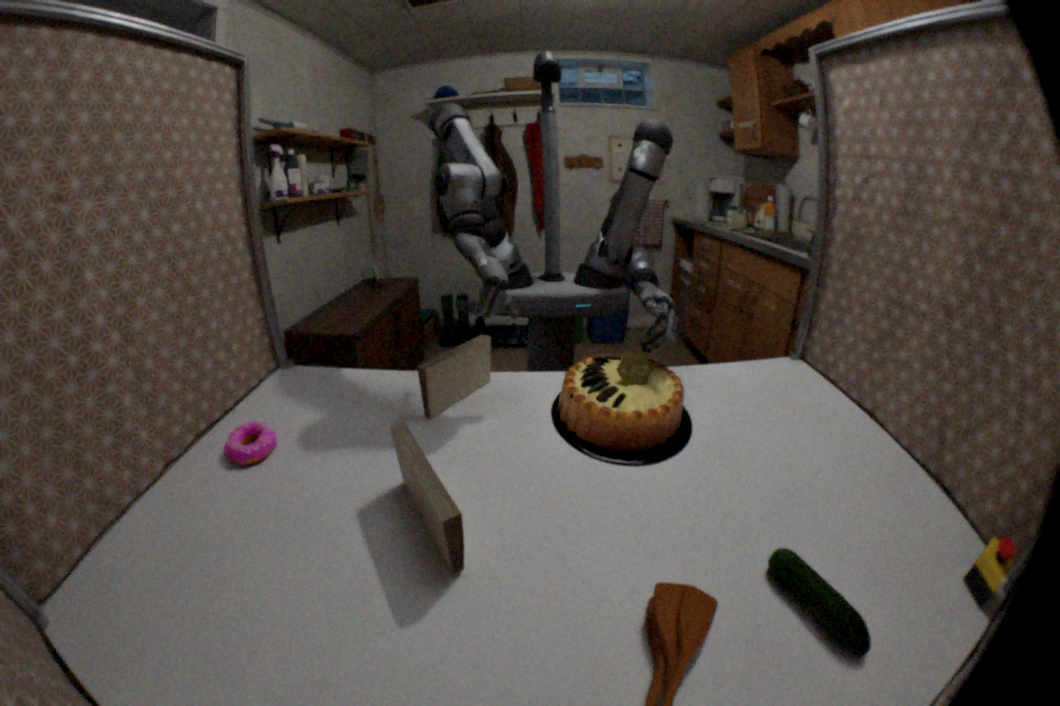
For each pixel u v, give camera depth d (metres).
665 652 0.186
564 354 1.116
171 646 0.182
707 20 1.272
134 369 0.423
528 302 1.020
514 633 0.258
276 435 0.587
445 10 1.548
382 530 0.398
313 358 1.540
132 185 0.404
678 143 2.176
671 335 0.571
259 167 1.383
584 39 1.903
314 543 0.370
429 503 0.330
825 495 0.281
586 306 0.993
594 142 2.326
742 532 0.297
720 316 1.709
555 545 0.359
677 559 0.298
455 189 0.591
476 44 2.072
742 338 1.461
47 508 0.199
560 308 1.005
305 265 1.807
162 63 0.405
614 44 1.920
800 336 0.625
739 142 1.643
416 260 2.893
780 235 1.504
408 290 2.148
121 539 0.292
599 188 2.429
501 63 2.260
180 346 0.538
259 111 1.322
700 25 1.357
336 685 0.199
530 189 2.538
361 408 0.675
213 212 0.619
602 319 2.427
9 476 0.150
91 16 0.206
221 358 0.648
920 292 0.248
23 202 0.201
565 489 0.445
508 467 0.501
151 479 0.415
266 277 0.789
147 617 0.201
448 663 0.230
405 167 2.661
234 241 0.692
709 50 1.657
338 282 2.169
